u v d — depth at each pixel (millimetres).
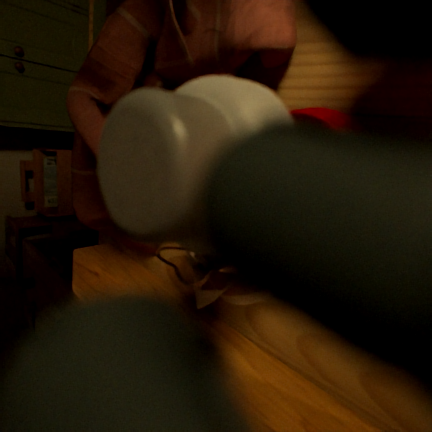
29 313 1564
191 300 254
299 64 174
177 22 184
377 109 149
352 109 157
